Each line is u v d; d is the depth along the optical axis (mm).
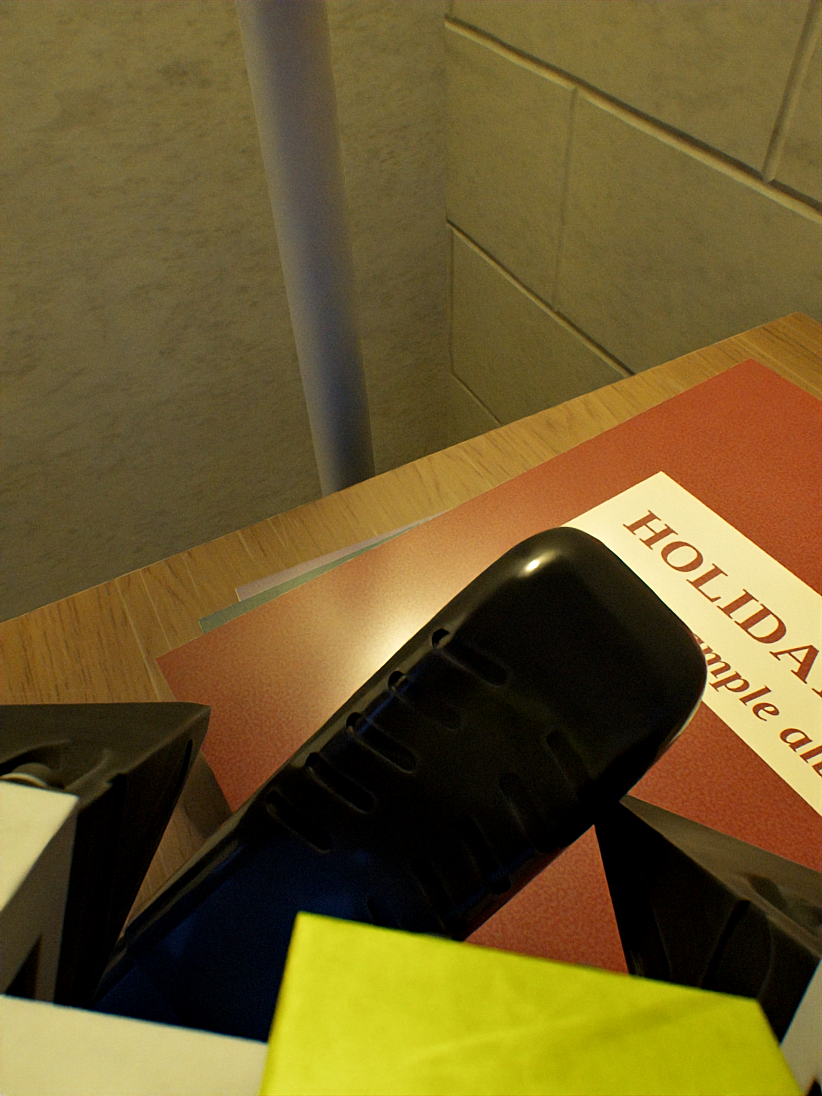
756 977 82
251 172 762
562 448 427
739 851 110
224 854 114
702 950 92
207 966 115
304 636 289
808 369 464
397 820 107
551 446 428
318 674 278
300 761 113
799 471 335
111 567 1010
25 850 60
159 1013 127
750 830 237
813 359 470
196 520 1026
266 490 1050
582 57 608
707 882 94
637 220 622
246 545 389
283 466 1036
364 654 283
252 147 747
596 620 106
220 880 114
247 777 254
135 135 693
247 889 113
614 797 104
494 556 311
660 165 579
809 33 442
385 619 292
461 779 105
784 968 77
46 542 936
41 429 836
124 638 355
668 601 293
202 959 115
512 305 844
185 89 687
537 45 649
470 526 321
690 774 249
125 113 678
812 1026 71
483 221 831
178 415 906
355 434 598
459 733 105
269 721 266
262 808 113
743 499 326
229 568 380
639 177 602
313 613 295
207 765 313
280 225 477
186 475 969
